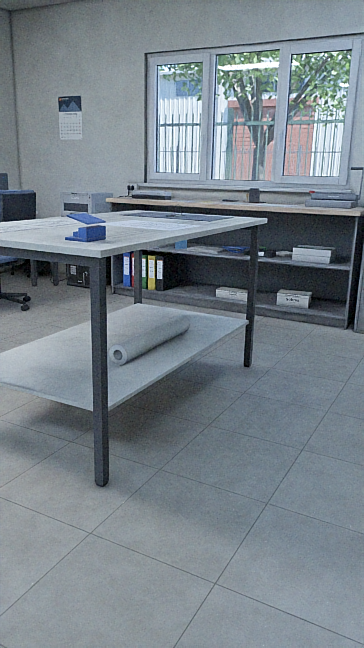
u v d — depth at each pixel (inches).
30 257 75.75
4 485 79.62
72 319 167.78
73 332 114.26
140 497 77.41
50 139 227.41
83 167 222.76
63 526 70.82
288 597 59.96
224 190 195.90
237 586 61.33
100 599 59.05
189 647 53.43
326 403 110.64
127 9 197.73
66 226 95.09
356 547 68.23
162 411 105.13
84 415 102.66
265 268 195.04
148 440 93.73
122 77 204.94
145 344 100.20
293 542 68.81
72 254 70.62
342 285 183.40
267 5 174.66
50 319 167.20
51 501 76.04
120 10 199.12
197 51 190.91
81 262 71.67
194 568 63.91
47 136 227.79
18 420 100.06
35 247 73.32
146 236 83.57
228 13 181.02
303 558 66.03
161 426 98.96
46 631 54.90
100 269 70.82
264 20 176.13
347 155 174.46
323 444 93.84
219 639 54.41
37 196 237.82
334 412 106.56
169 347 106.01
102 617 56.72
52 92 221.51
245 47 182.78
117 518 72.66
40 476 82.11
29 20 218.79
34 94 225.99
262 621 56.70
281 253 179.43
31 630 54.99
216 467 85.70
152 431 96.99
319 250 166.49
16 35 223.45
